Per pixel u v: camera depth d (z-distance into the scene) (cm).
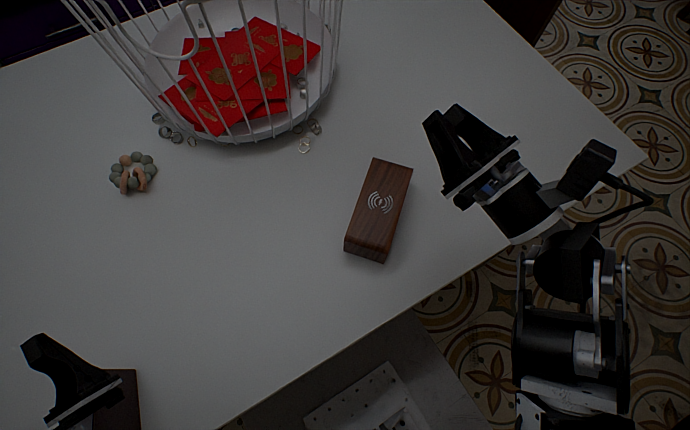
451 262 58.5
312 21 73.5
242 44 70.7
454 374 81.7
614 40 184.7
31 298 56.1
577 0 195.8
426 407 79.1
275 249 59.2
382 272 57.8
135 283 57.1
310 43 72.2
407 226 60.8
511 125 68.6
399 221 61.1
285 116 68.7
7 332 54.2
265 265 58.2
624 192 151.8
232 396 51.0
